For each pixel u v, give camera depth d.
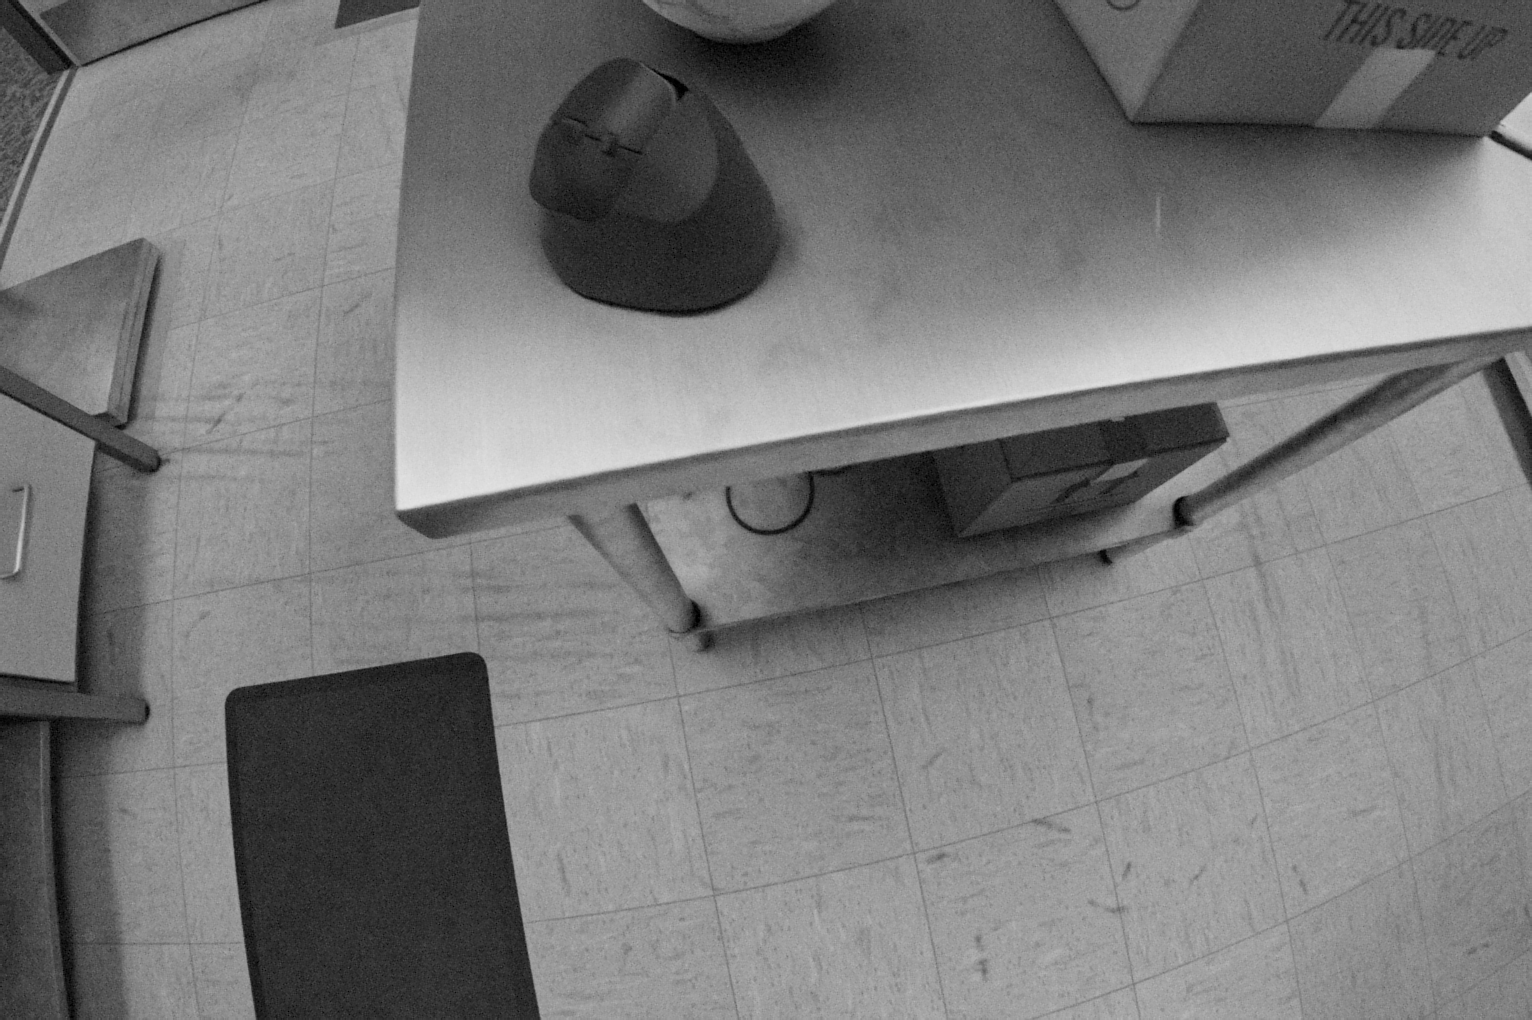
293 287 1.277
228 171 1.385
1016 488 0.687
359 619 1.080
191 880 0.940
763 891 0.966
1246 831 0.980
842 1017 0.909
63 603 0.865
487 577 1.103
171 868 0.944
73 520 0.910
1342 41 0.248
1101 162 0.290
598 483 0.246
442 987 0.903
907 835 0.990
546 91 0.301
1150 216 0.282
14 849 0.779
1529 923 0.896
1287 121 0.302
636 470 0.245
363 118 1.421
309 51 1.510
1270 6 0.231
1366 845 0.963
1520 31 0.233
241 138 1.418
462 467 0.244
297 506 1.137
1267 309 0.268
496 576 1.104
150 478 1.152
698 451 0.246
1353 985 0.891
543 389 0.253
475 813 0.985
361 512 1.135
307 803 0.980
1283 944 0.920
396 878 0.951
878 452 0.270
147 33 1.545
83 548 0.941
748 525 0.872
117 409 1.138
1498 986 0.865
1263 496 1.154
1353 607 1.090
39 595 0.820
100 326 1.168
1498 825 0.958
